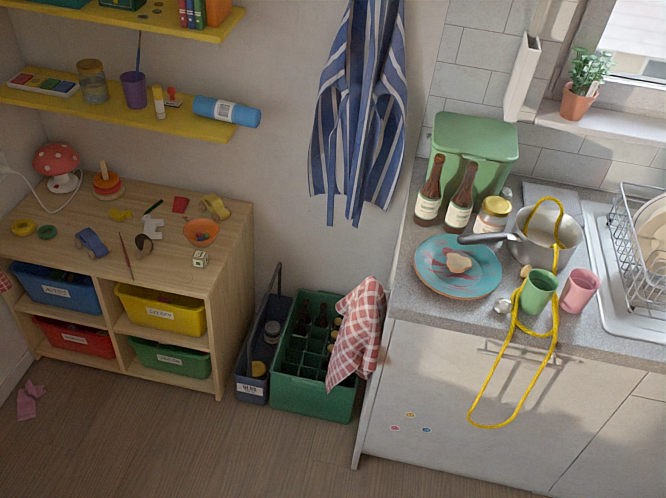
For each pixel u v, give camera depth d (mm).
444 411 1586
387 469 1944
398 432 1710
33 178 1921
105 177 1892
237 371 2005
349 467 1938
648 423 1445
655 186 1632
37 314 1913
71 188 1922
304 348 2144
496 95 1539
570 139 1584
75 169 2000
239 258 1933
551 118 1562
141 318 1864
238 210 1933
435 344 1395
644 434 1479
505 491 1925
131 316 1868
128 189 1961
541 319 1285
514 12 1386
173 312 1797
